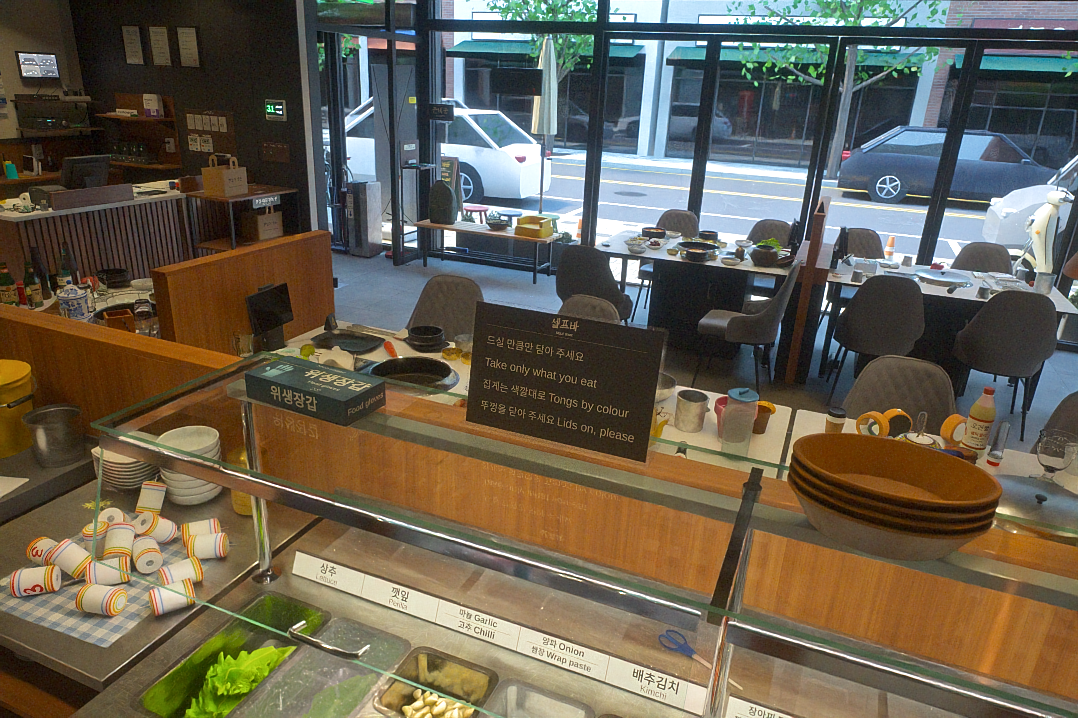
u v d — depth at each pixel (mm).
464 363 2994
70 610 1375
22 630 1322
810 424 2618
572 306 3516
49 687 1527
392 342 3222
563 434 1075
